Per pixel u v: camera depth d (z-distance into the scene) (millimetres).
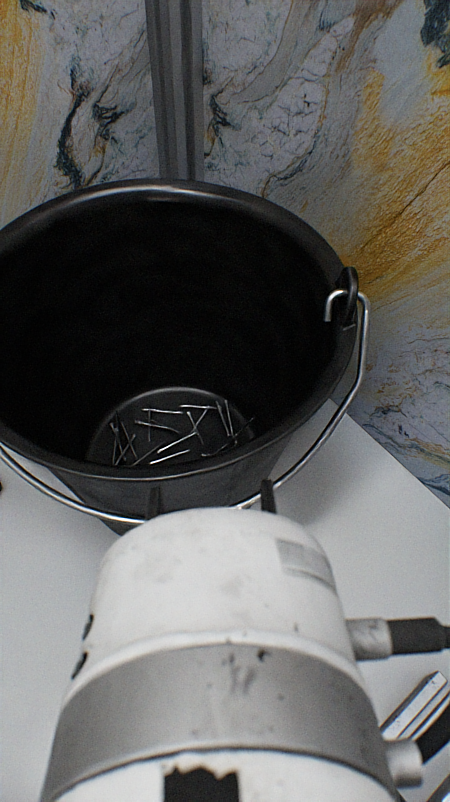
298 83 470
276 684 107
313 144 492
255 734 98
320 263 450
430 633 149
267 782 92
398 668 510
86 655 137
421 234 447
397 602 545
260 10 463
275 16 453
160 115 596
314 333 466
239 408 660
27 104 512
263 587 140
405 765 123
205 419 655
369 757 107
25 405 479
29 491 603
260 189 586
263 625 130
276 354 553
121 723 103
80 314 550
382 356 565
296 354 511
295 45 452
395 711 481
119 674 112
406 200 441
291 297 501
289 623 133
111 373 626
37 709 483
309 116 479
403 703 484
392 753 124
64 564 557
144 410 655
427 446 581
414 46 372
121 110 577
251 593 138
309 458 432
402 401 576
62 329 539
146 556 152
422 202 430
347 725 108
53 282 506
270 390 584
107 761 99
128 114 585
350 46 411
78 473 328
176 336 624
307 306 478
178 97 564
